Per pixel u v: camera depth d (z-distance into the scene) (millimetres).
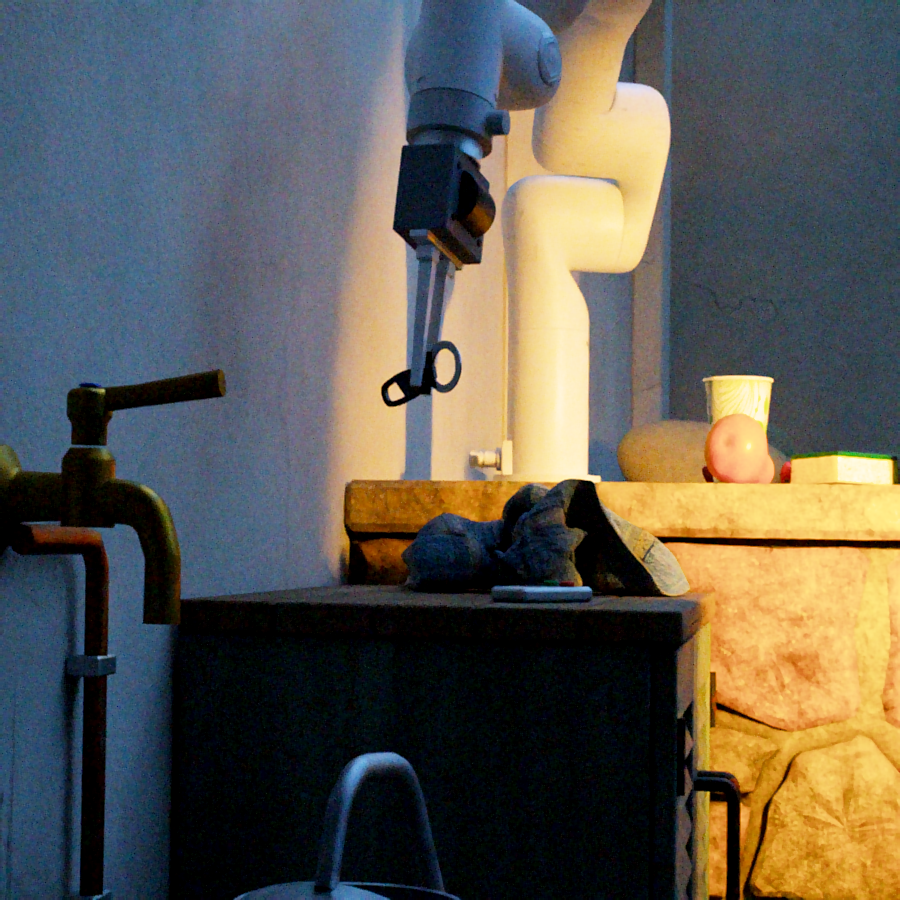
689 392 7080
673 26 7145
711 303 7077
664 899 1422
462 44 1601
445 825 1454
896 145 6970
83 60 1308
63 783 1279
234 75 1658
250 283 1709
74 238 1293
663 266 5649
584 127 2110
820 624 1984
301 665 1481
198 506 1564
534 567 1745
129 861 1406
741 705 1994
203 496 1577
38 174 1232
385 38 2261
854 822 1962
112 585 1369
